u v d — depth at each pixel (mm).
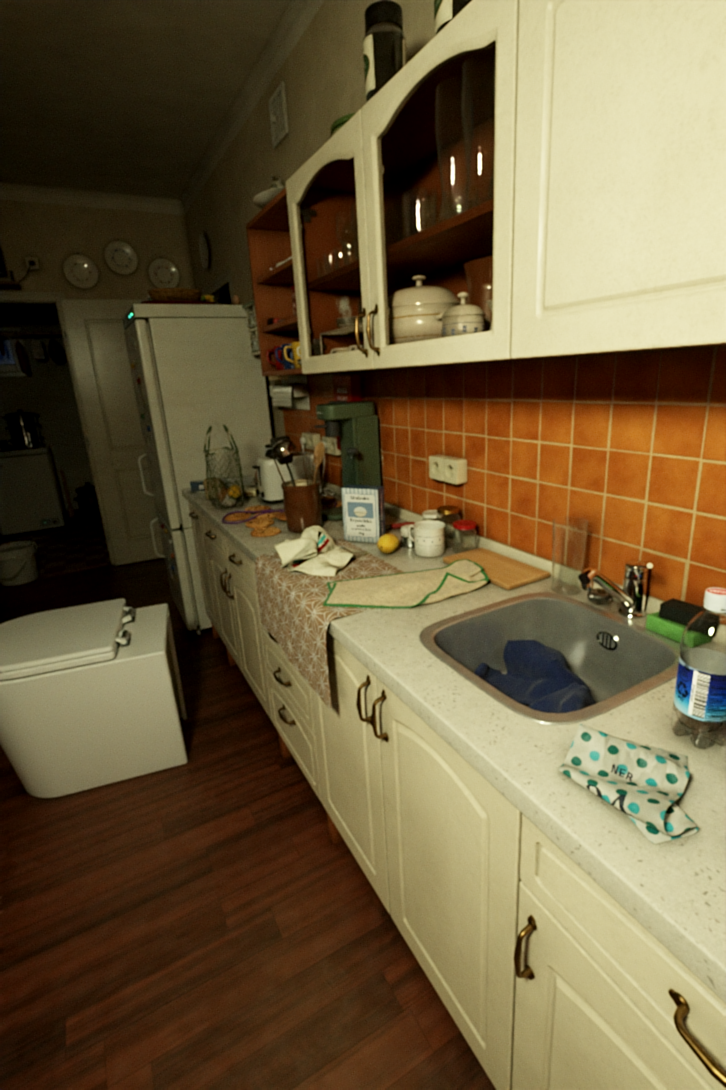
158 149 3083
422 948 1109
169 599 3541
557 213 798
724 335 629
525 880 733
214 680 2546
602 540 1203
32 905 1478
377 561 1505
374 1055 1111
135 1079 1094
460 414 1562
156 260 3939
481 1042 949
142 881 1531
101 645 1746
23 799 1866
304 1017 1184
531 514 1384
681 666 718
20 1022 1204
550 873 682
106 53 2174
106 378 3912
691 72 608
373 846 1261
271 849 1612
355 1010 1192
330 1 1760
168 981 1270
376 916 1396
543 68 773
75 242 3699
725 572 977
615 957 606
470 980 938
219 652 2808
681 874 547
